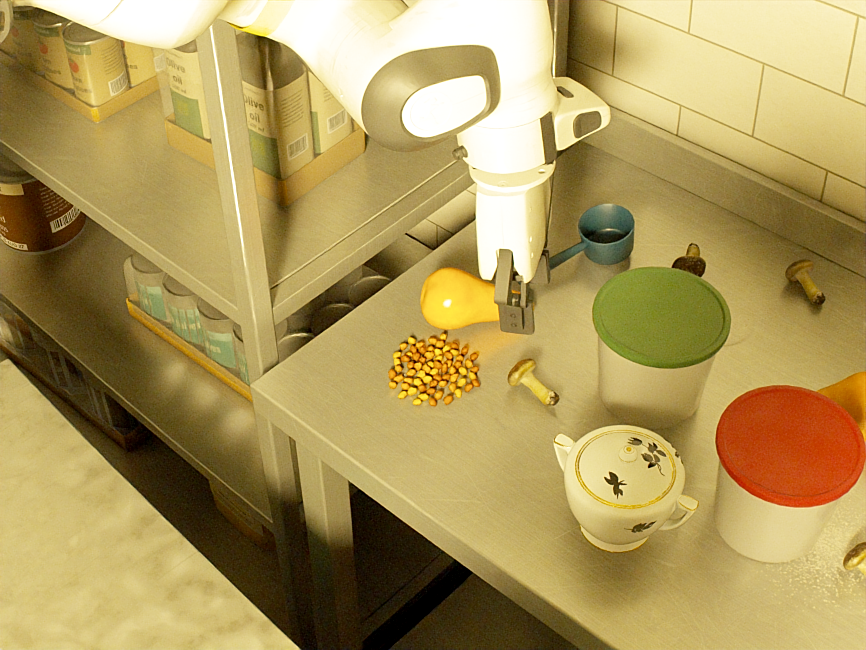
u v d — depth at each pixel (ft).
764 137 4.308
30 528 3.818
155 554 3.695
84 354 5.871
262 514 4.992
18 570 3.685
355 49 3.042
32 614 3.546
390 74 2.927
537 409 3.853
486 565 3.439
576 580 3.313
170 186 4.805
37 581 3.646
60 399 7.442
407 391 3.960
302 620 5.307
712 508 3.445
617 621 3.184
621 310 3.673
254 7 3.105
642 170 4.787
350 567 4.711
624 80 4.728
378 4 3.150
